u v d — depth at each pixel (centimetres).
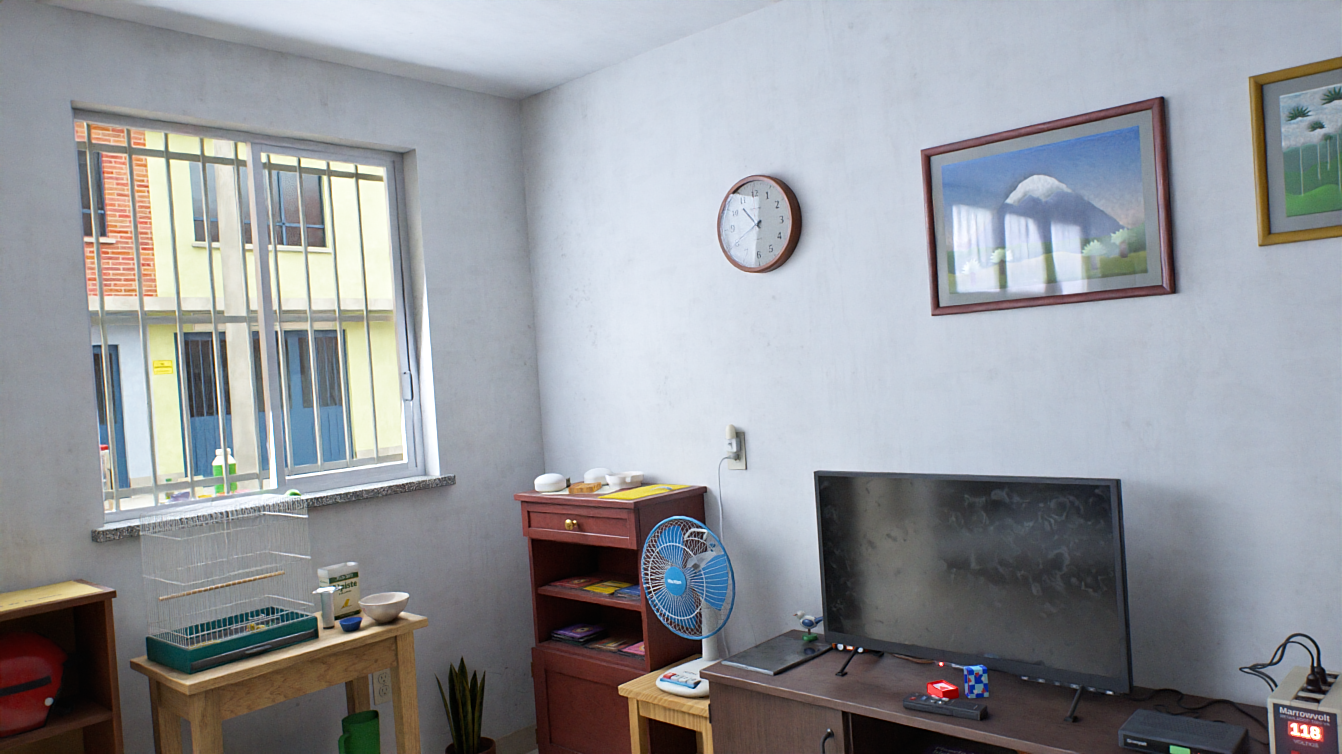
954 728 193.6
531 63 306.2
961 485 213.5
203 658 220.0
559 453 342.3
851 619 235.0
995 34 227.0
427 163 316.2
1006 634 208.5
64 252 237.0
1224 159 196.4
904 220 245.7
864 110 251.7
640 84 305.2
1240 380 196.8
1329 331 186.0
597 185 321.1
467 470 323.2
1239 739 169.8
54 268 235.3
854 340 257.7
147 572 231.0
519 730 333.9
